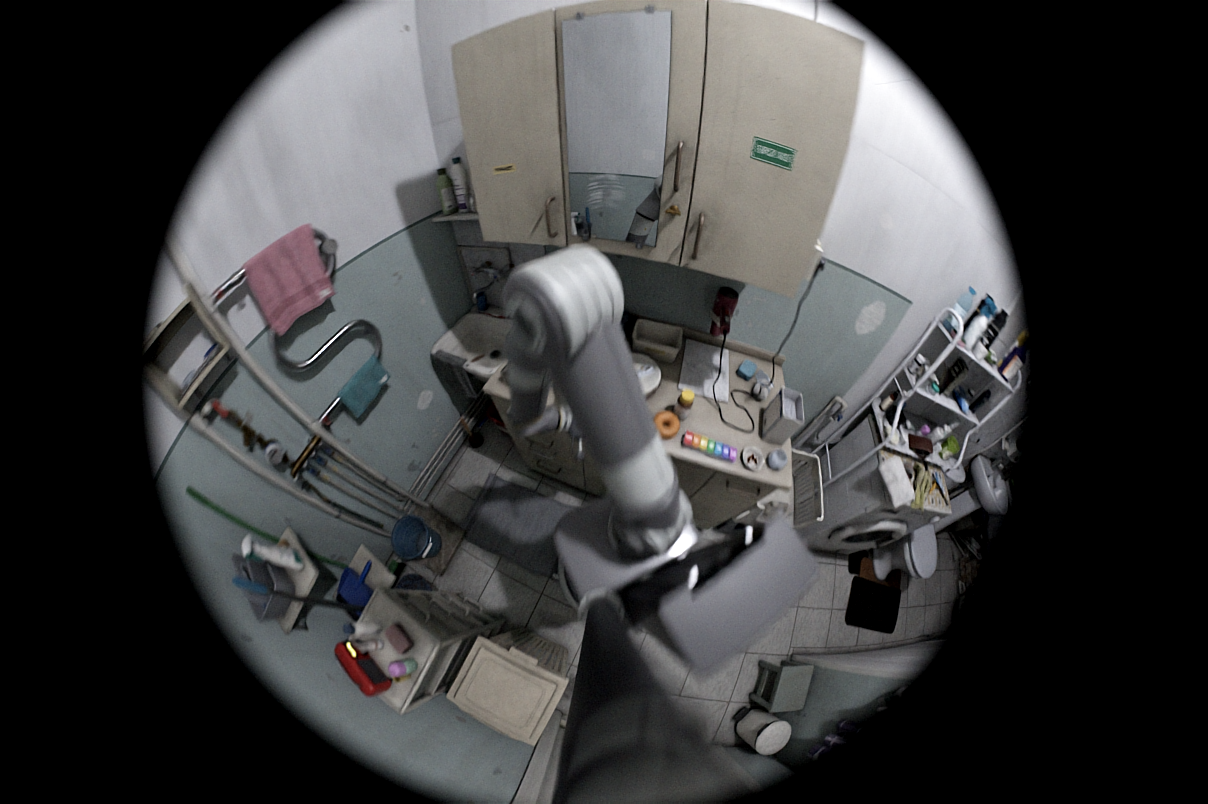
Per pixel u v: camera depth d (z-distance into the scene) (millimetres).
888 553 881
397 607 558
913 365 607
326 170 500
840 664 451
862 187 436
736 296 833
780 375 990
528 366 339
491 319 1433
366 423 1012
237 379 420
